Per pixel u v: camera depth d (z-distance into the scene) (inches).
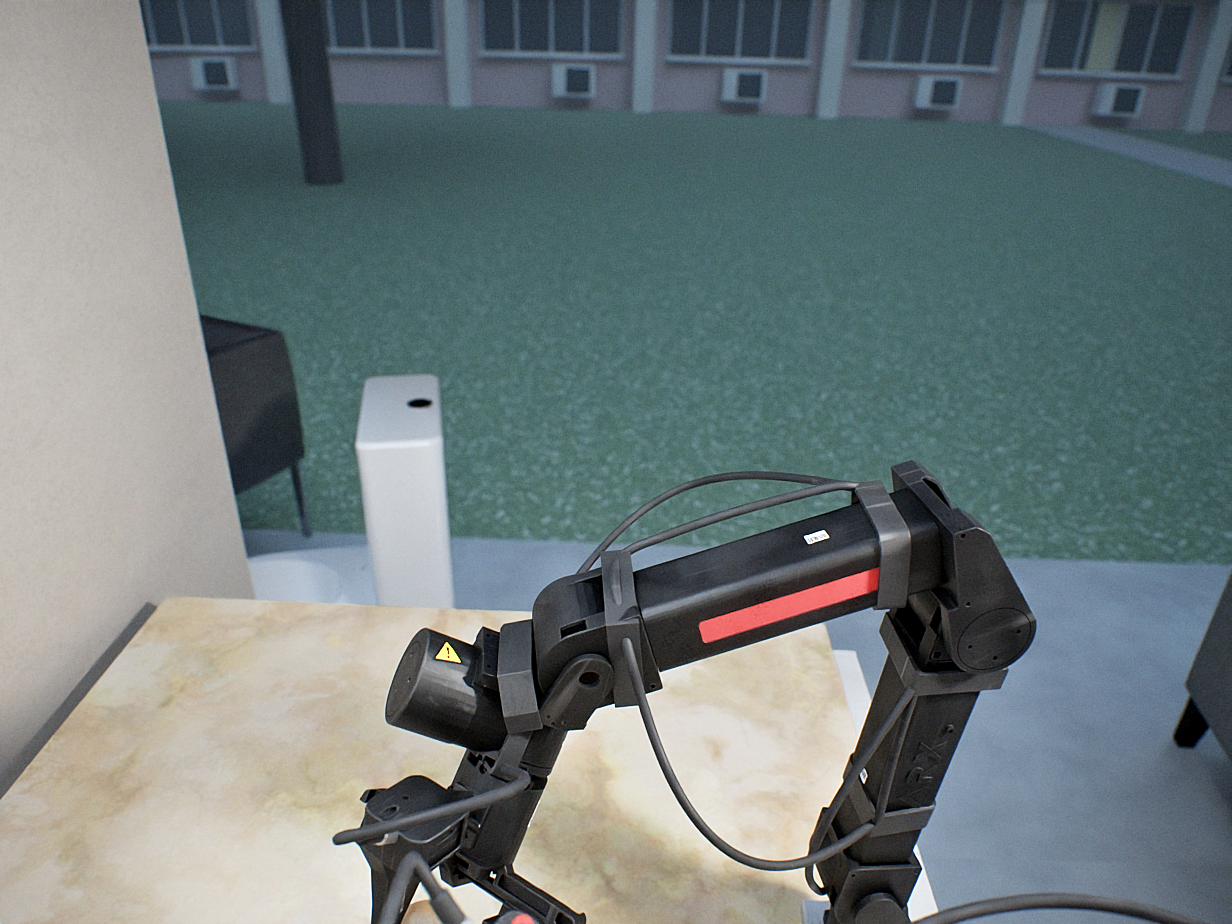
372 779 35.85
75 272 40.88
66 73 39.52
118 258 44.30
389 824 16.73
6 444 36.70
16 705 37.80
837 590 20.52
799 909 30.99
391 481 66.63
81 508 42.04
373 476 66.14
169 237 49.12
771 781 36.28
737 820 34.46
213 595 56.06
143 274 46.66
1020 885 70.19
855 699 41.00
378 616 45.60
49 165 38.68
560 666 20.13
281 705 39.54
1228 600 76.79
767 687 41.45
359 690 40.57
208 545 55.17
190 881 31.33
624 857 32.80
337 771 36.18
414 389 74.66
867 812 24.46
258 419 100.69
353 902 30.80
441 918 13.67
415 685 20.01
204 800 34.62
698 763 37.09
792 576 20.14
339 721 38.75
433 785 19.98
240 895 30.90
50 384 39.42
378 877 22.02
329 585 81.51
